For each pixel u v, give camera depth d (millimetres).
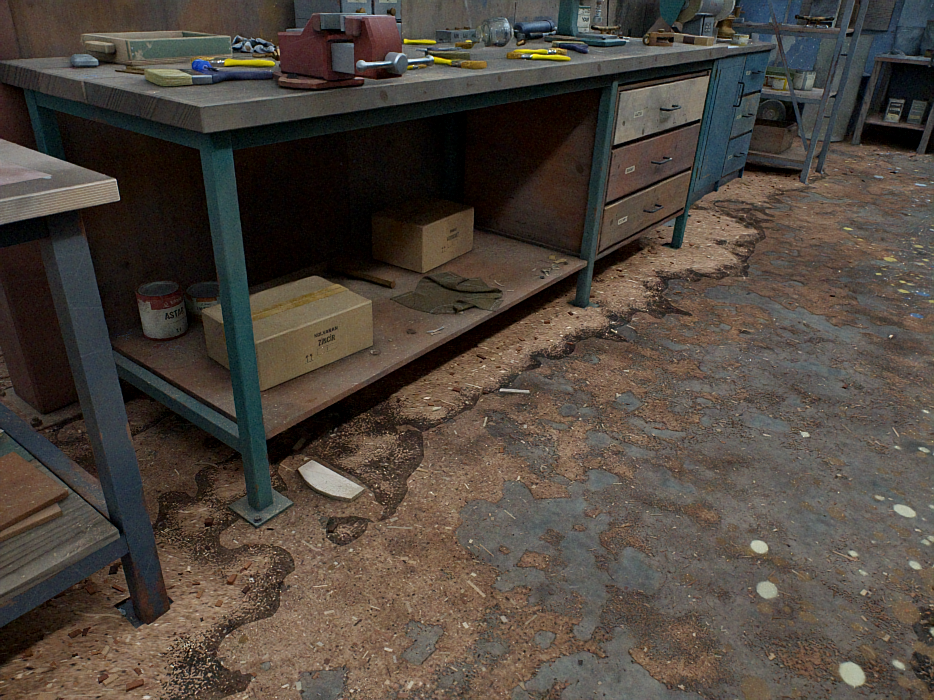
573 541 1476
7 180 873
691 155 2914
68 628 1223
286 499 1546
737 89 3785
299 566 1384
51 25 1551
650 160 2589
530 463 1711
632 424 1882
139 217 1854
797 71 4349
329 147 2299
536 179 2516
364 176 2469
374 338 1858
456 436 1800
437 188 2817
